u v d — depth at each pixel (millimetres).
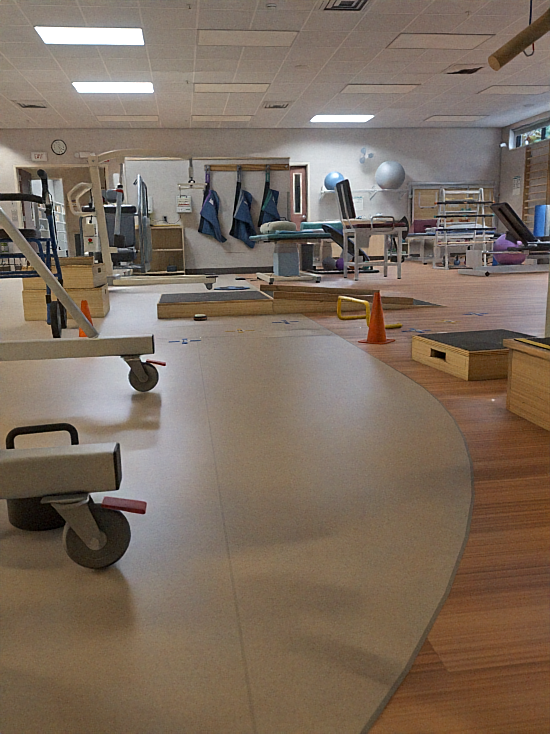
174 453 1423
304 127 13437
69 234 15466
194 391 2013
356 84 9778
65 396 1990
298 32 7257
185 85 9608
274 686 670
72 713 639
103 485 882
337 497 1157
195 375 2257
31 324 3873
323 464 1329
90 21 6765
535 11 6806
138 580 889
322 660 710
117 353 1970
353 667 697
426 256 11979
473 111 12178
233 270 9321
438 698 647
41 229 16934
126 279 6753
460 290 5532
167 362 2518
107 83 9339
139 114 11661
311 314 4026
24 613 816
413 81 9720
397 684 668
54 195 20987
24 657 728
